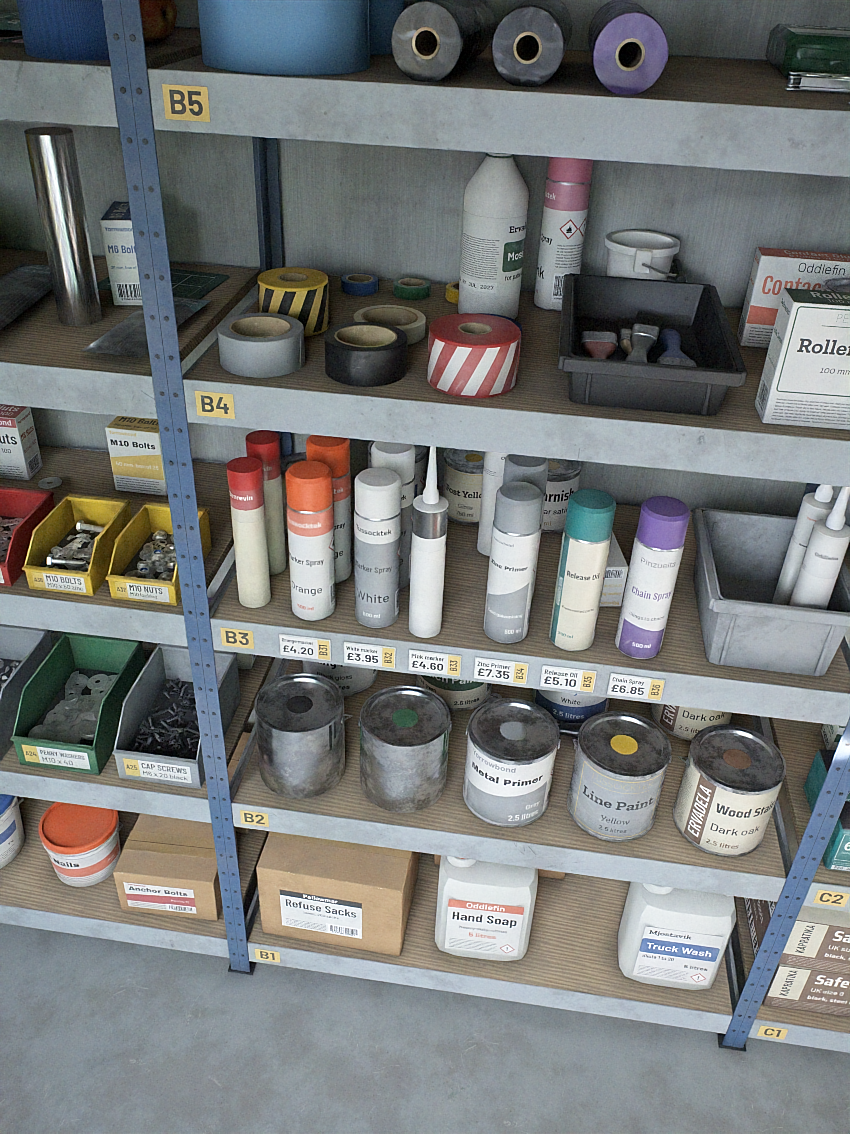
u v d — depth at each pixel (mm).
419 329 1332
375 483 1284
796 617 1286
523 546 1293
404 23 984
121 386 1214
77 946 1948
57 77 1017
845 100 1012
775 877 1547
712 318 1301
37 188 1244
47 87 1024
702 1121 1706
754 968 1680
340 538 1456
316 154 1499
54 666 1774
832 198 1429
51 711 1755
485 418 1167
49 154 1215
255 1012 1845
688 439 1145
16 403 1250
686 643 1406
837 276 1304
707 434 1138
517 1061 1784
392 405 1175
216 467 1805
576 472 1604
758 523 1495
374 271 1589
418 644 1380
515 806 1586
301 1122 1678
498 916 1760
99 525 1573
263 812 1635
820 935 1663
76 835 1907
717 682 1342
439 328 1189
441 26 979
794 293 1100
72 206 1260
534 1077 1760
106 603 1434
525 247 1533
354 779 1692
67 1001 1849
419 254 1563
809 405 1137
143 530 1531
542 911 1946
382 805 1633
